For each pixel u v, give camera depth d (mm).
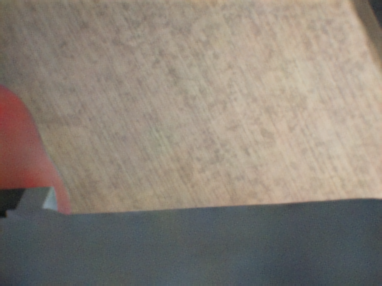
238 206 141
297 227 129
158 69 471
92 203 503
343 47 449
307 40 451
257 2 450
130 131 485
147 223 134
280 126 468
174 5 459
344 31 446
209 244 125
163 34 464
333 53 451
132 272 117
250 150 475
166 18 461
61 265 121
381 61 452
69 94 485
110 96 481
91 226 134
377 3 1340
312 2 445
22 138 234
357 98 456
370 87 453
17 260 123
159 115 479
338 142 465
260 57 459
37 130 252
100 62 476
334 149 466
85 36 473
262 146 473
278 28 452
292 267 116
